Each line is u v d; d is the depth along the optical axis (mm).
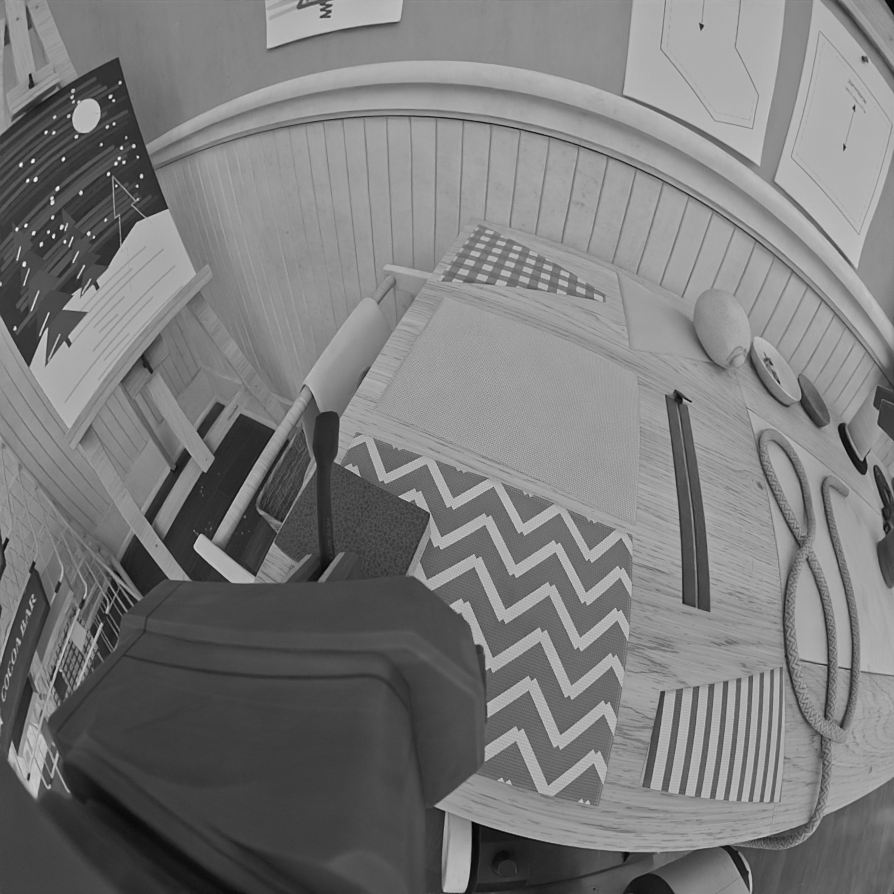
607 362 298
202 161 544
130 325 467
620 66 246
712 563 192
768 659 145
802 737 101
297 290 736
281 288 750
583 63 266
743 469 235
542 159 381
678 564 194
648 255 397
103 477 460
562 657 169
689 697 146
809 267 231
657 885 167
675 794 117
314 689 53
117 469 871
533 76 291
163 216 474
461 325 318
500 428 253
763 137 187
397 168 468
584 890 387
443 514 216
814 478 227
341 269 654
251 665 58
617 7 192
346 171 497
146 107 439
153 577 890
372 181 497
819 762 81
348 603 75
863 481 220
